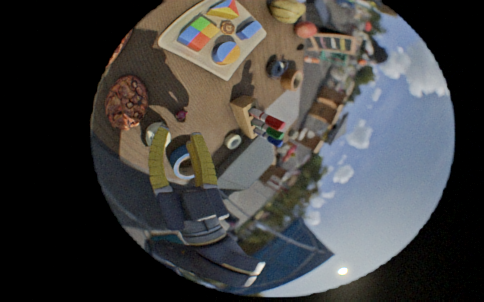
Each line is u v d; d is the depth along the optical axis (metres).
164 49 0.070
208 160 0.153
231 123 0.317
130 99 0.058
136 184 0.397
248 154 0.438
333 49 1.380
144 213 0.391
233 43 0.137
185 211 0.066
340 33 0.908
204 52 0.128
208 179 0.131
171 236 0.446
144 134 0.112
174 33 0.059
